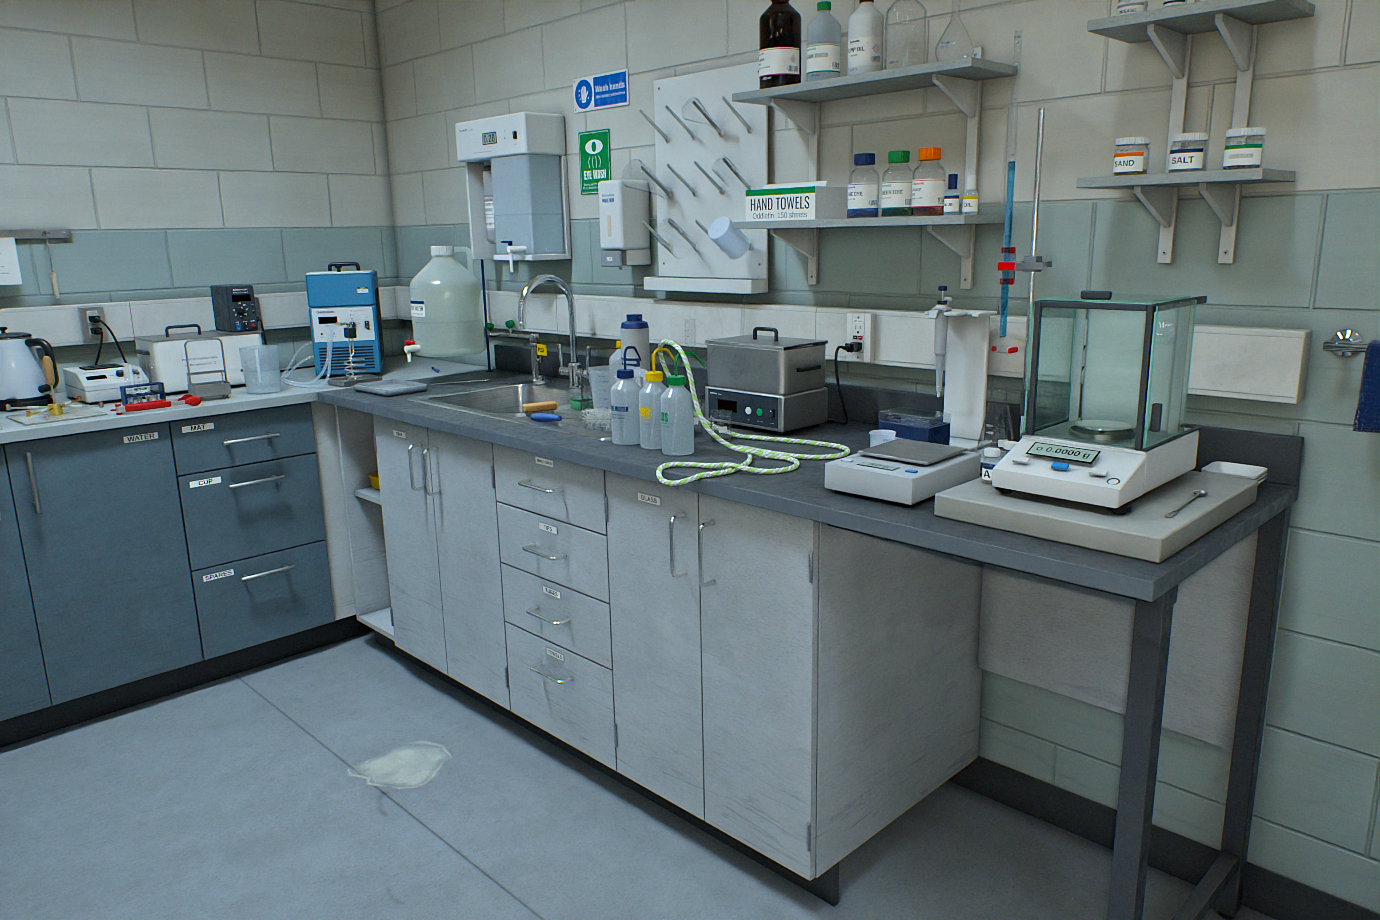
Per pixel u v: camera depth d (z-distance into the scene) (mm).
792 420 2324
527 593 2518
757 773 2013
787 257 2568
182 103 3376
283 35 3577
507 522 2526
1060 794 2268
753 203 2388
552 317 3256
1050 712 2254
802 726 1896
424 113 3681
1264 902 1980
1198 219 1849
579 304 3142
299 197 3705
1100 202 1972
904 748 2143
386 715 2890
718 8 2585
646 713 2246
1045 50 1997
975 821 2316
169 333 3411
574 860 2202
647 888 2103
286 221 3684
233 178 3529
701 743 2124
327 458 3249
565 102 3092
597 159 3027
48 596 2717
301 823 2363
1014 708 2320
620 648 2273
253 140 3558
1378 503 1723
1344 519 1765
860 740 2009
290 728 2825
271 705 2967
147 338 3164
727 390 2411
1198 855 2060
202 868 2201
